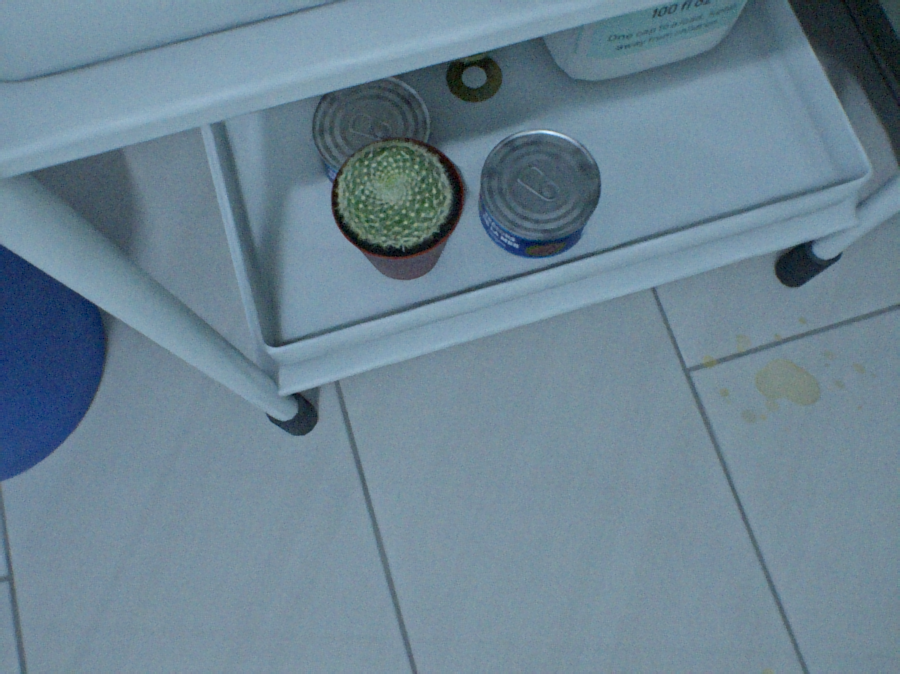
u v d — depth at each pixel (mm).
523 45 571
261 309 498
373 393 636
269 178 541
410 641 583
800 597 590
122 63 191
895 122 703
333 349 499
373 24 194
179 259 668
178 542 603
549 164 502
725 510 608
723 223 493
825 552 599
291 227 531
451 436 625
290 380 506
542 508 609
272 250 526
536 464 619
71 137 187
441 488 614
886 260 665
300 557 599
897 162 691
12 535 605
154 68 191
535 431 626
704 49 557
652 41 522
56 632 585
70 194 686
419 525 606
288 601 590
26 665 579
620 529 605
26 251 221
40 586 594
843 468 617
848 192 511
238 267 528
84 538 604
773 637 582
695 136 549
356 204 425
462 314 518
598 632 584
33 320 506
